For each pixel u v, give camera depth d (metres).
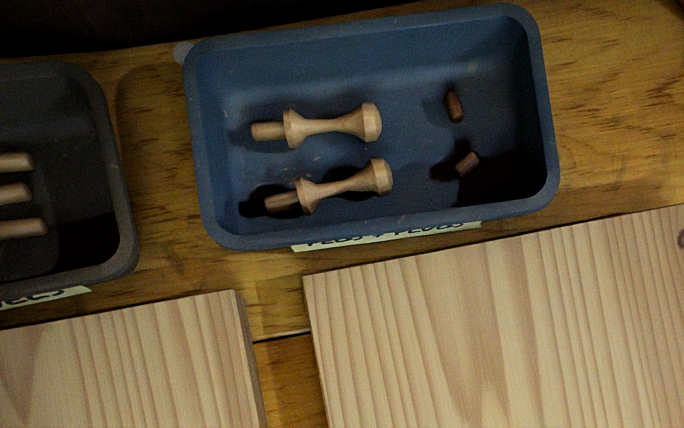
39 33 0.310
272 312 0.313
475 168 0.317
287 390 0.311
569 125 0.322
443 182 0.316
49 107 0.301
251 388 0.292
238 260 0.314
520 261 0.298
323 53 0.298
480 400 0.294
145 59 0.318
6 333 0.290
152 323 0.292
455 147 0.317
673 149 0.322
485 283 0.297
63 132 0.312
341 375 0.293
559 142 0.321
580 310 0.297
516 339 0.296
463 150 0.317
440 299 0.296
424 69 0.316
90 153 0.313
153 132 0.316
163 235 0.313
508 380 0.294
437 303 0.296
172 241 0.313
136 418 0.289
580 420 0.294
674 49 0.325
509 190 0.317
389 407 0.292
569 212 0.319
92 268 0.282
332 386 0.292
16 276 0.308
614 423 0.294
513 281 0.297
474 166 0.310
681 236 0.300
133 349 0.291
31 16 0.301
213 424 0.290
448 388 0.293
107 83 0.317
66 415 0.289
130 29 0.313
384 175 0.297
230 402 0.291
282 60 0.299
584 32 0.325
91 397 0.289
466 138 0.318
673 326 0.298
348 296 0.295
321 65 0.305
